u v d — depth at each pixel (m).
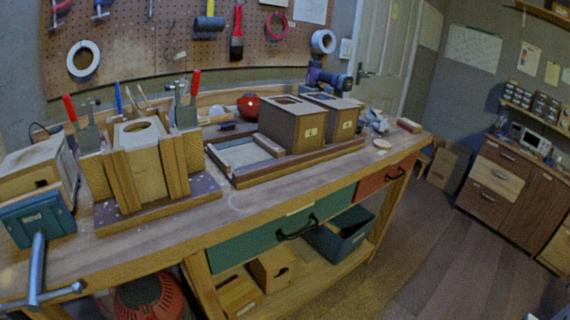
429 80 2.187
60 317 0.252
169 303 0.658
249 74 0.949
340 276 1.110
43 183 0.287
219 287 0.933
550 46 1.061
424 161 2.215
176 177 0.366
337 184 0.538
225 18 0.737
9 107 0.345
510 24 1.327
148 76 0.687
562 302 0.788
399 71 1.729
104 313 0.784
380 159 0.640
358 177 0.592
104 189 0.341
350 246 1.092
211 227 0.362
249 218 0.399
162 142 0.324
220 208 0.405
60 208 0.244
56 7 0.311
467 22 1.686
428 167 2.550
